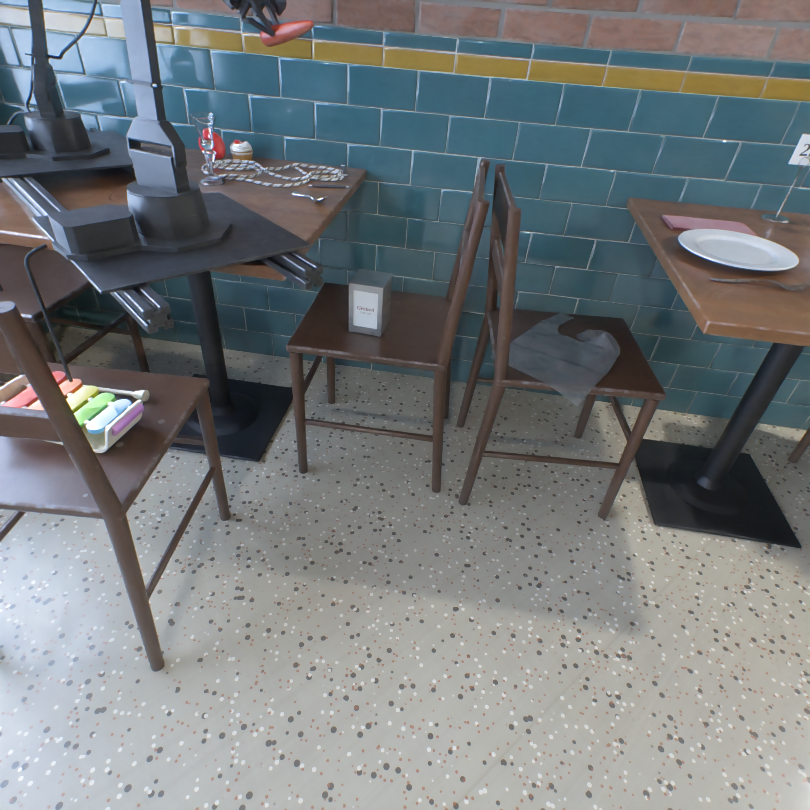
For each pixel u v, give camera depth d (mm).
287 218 1278
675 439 1910
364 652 1219
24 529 1428
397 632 1262
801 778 1084
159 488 1569
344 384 2045
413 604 1322
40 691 1116
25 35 1620
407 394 2020
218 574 1354
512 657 1233
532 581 1398
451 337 1300
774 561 1507
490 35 1445
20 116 1760
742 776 1077
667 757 1093
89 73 1651
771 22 1352
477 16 1426
